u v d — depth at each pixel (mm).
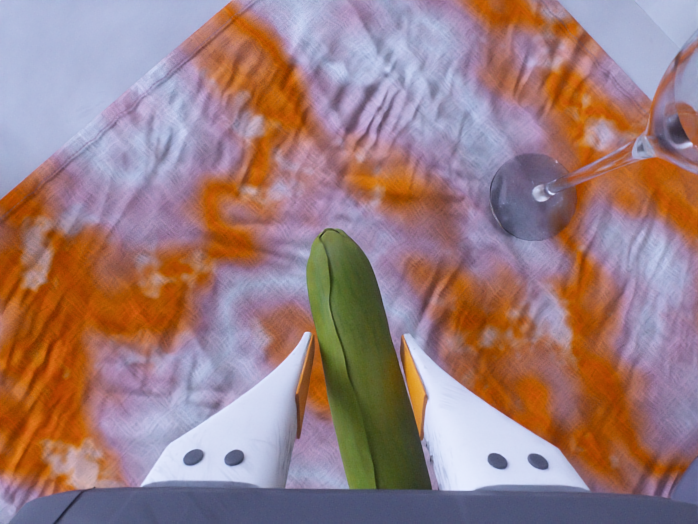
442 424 94
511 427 90
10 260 205
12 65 210
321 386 211
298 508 60
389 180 217
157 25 215
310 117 216
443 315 215
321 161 216
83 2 214
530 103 223
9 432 202
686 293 223
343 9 220
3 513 200
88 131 210
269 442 85
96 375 205
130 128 211
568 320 219
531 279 219
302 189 214
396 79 220
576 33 226
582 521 58
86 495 62
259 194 213
